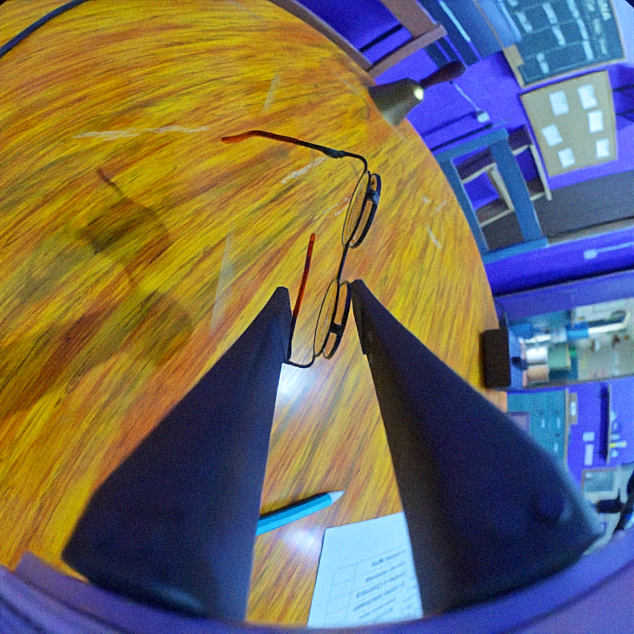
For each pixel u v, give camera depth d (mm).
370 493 210
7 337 79
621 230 1566
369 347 86
